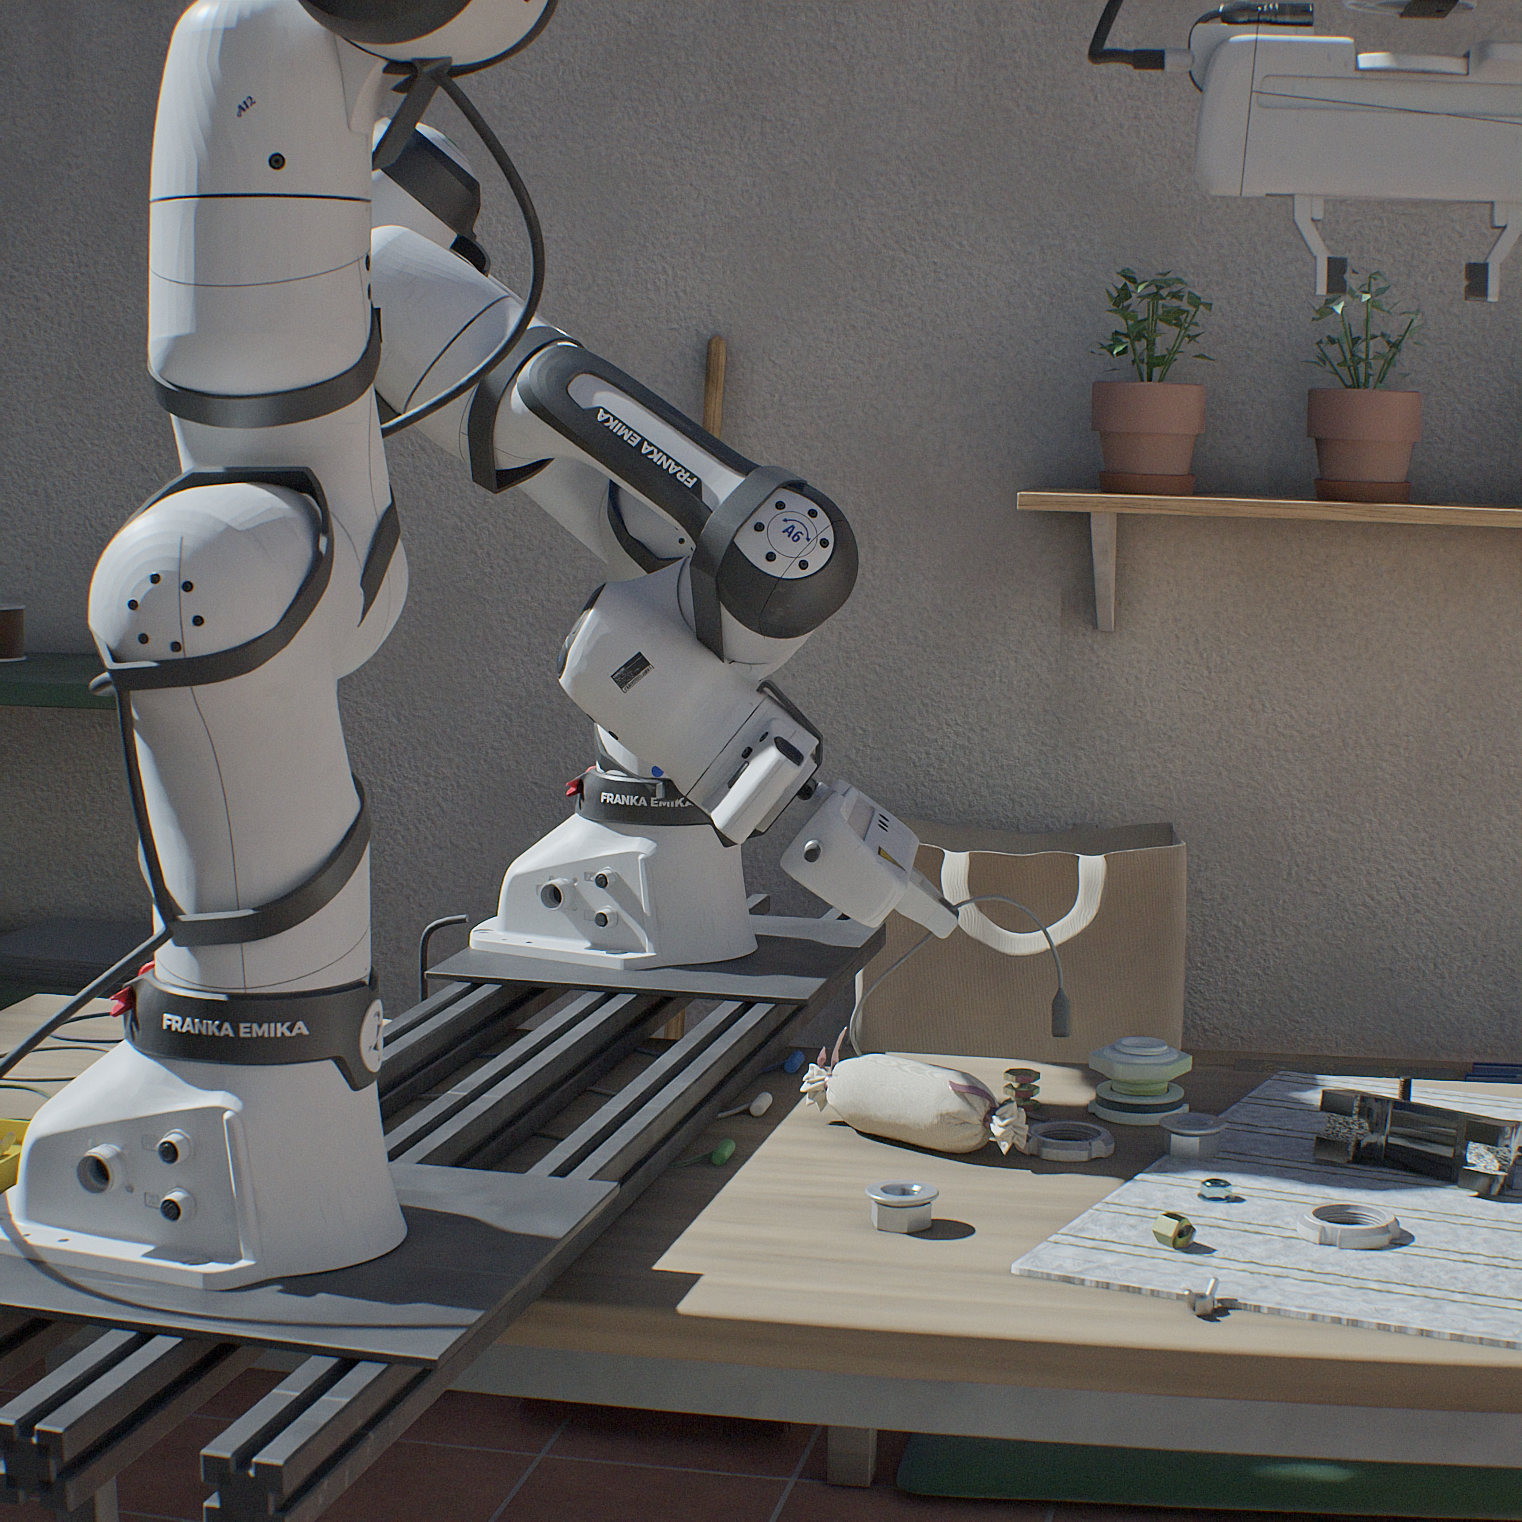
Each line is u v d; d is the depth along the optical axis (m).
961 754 3.326
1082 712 3.291
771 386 3.309
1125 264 3.207
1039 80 3.196
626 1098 1.701
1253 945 3.289
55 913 3.588
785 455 3.317
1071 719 3.294
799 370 3.299
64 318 3.472
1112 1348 1.387
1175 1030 3.031
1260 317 3.186
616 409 1.765
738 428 3.323
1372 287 3.155
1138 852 2.999
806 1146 1.747
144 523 1.231
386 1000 3.512
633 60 3.285
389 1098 1.789
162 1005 1.329
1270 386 3.195
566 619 3.397
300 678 1.269
